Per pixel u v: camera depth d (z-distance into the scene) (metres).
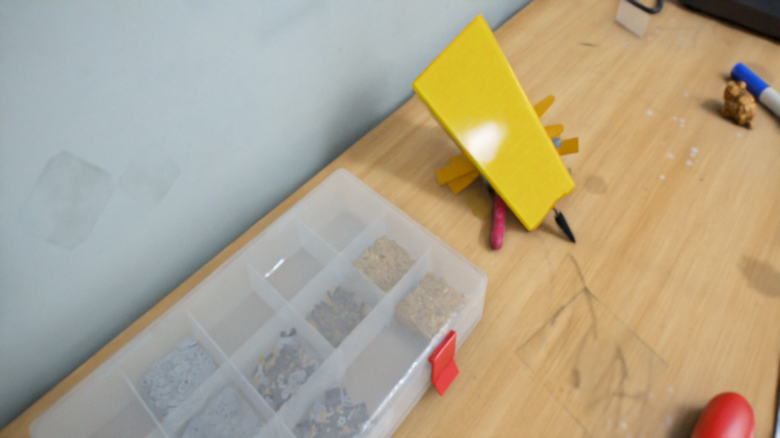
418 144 0.541
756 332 0.401
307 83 0.485
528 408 0.363
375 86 0.567
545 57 0.645
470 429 0.354
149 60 0.358
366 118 0.577
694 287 0.428
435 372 0.350
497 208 0.468
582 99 0.590
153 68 0.362
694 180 0.507
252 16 0.409
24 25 0.292
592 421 0.357
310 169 0.536
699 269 0.439
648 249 0.453
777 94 0.569
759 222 0.473
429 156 0.529
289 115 0.483
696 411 0.362
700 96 0.595
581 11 0.719
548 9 0.722
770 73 0.625
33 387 0.384
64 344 0.390
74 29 0.313
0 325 0.347
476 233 0.464
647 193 0.496
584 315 0.411
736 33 0.684
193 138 0.410
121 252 0.399
